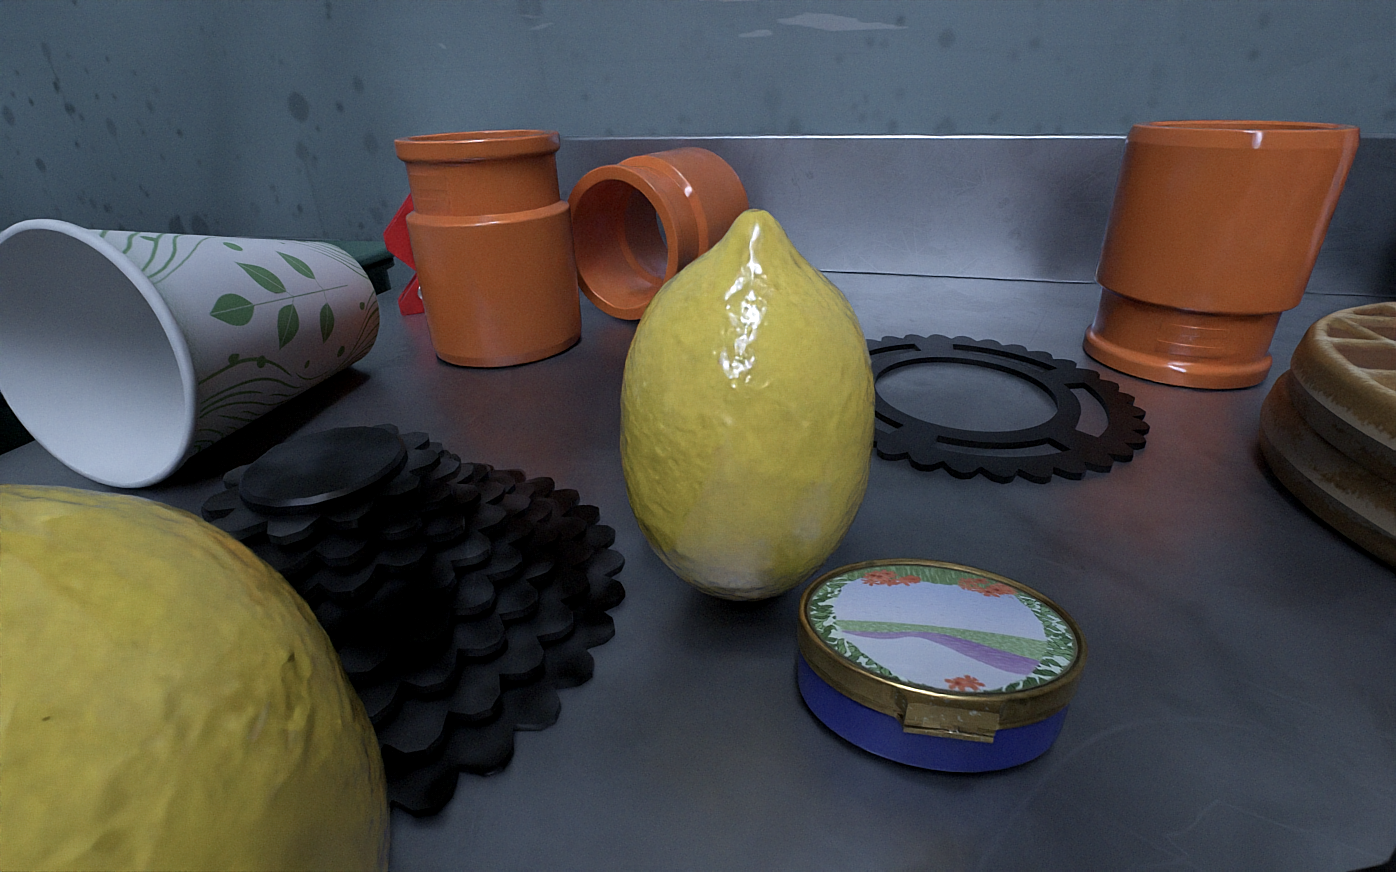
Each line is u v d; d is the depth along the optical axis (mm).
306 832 64
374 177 513
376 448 152
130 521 62
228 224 567
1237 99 362
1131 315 277
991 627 124
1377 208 355
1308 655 145
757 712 135
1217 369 264
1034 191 393
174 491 216
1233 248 242
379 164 507
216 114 524
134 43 515
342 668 80
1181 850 109
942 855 109
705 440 121
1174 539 182
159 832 51
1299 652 145
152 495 214
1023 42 375
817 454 124
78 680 50
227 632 61
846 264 439
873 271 437
